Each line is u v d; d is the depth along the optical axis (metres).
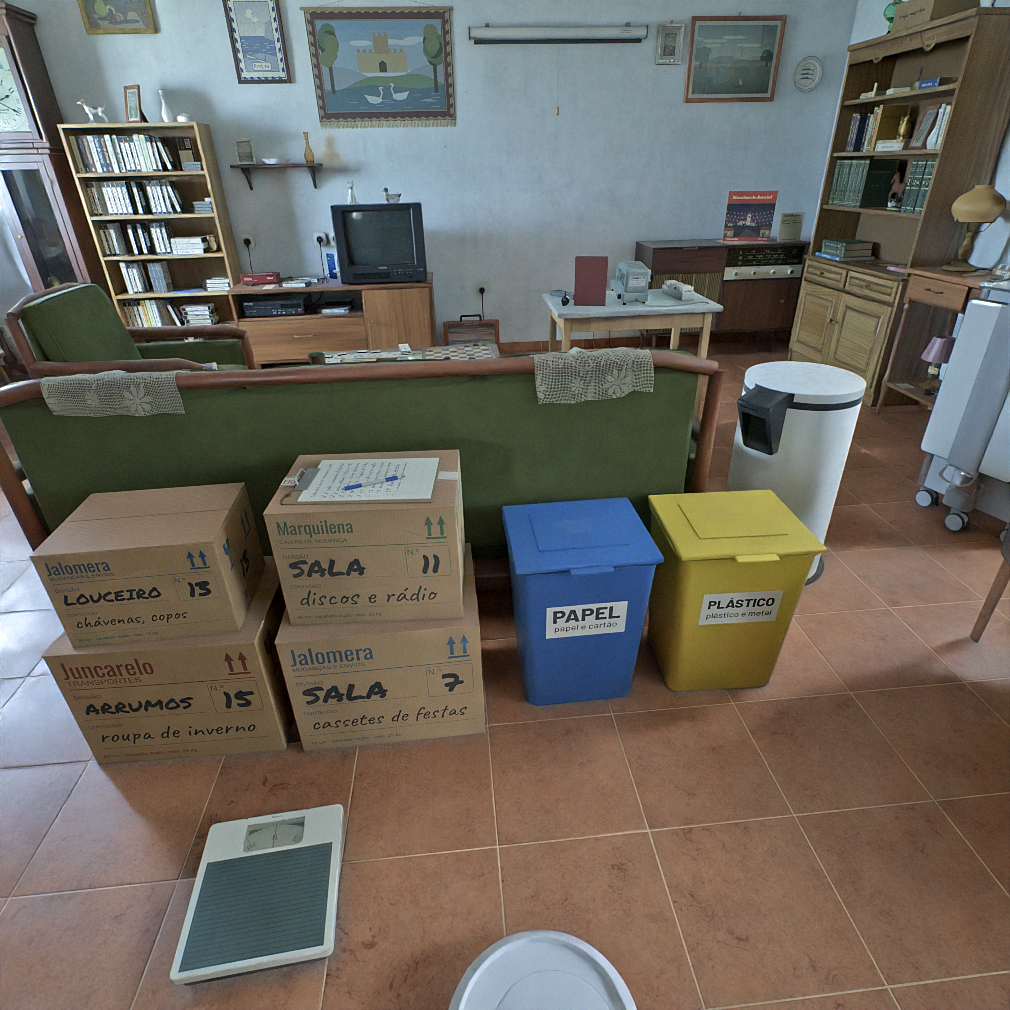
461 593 1.410
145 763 1.538
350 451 1.649
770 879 1.259
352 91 3.937
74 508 1.651
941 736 1.561
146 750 1.524
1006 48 2.807
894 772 1.472
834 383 1.829
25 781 1.500
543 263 4.555
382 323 4.147
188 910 1.180
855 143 3.714
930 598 2.048
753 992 1.089
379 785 1.470
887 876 1.260
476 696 1.533
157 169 3.865
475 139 4.133
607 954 1.146
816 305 4.052
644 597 1.506
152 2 3.640
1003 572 1.739
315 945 1.122
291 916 1.166
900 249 3.696
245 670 1.426
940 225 3.159
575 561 1.434
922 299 3.098
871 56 3.426
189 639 1.398
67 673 1.390
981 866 1.274
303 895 1.199
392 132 4.069
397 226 3.892
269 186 4.150
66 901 1.250
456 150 4.154
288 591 1.384
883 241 3.835
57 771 1.523
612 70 4.021
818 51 4.080
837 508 2.587
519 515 1.627
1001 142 2.996
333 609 1.413
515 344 4.814
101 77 3.786
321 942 1.126
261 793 1.458
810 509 1.961
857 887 1.242
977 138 2.977
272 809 1.420
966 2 2.998
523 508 1.660
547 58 3.956
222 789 1.469
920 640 1.871
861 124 3.667
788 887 1.245
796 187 4.470
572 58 3.969
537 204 4.360
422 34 3.829
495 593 2.121
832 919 1.191
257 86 3.882
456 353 3.099
